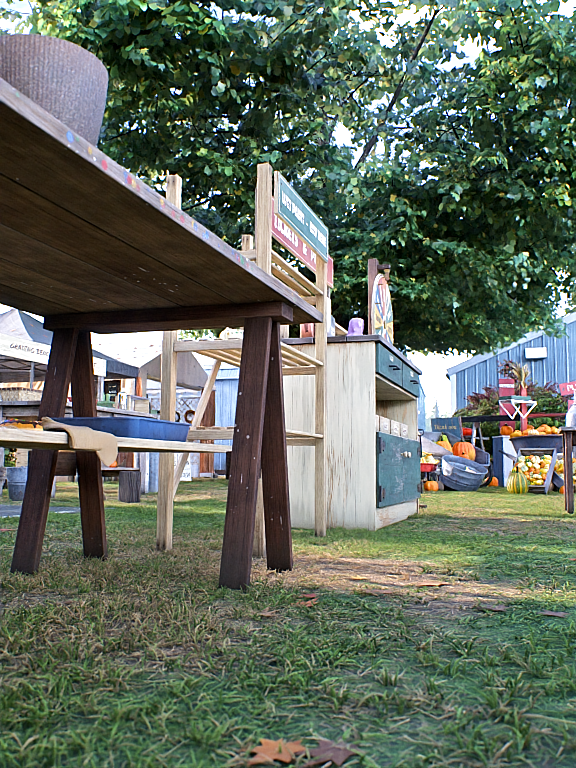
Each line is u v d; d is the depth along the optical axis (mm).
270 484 2045
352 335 3518
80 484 2231
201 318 1994
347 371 3522
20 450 6521
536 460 8596
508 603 1614
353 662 1085
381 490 3429
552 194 9825
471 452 10944
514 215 9970
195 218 11891
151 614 1370
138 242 1438
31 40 1069
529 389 17852
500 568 2169
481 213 10516
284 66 9244
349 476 3464
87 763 699
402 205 9822
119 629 1280
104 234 1391
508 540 2961
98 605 1533
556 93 9714
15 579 1843
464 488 8898
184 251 1496
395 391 4244
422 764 738
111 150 9686
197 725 819
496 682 1003
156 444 1685
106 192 1176
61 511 4581
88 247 1475
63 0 8912
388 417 4789
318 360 3153
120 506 5023
